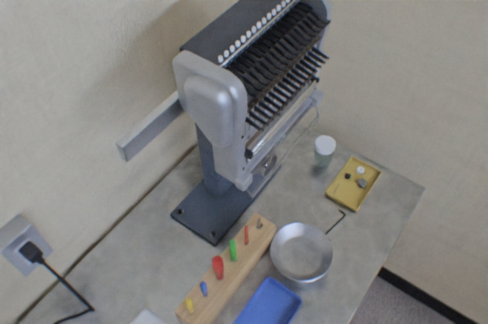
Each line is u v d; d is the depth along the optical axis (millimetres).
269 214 1133
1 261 873
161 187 1188
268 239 1028
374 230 1101
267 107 720
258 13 719
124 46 875
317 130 1503
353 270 1038
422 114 1188
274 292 1005
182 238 1095
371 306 1834
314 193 1170
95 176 991
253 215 1040
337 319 970
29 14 675
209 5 1042
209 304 914
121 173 1068
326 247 1048
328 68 1283
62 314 985
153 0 881
